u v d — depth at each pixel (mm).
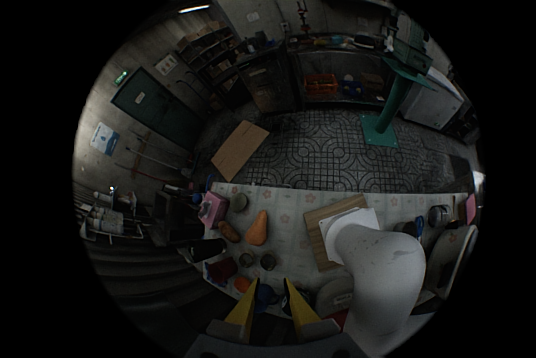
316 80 1278
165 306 87
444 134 556
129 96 525
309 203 355
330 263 265
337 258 208
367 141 1069
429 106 471
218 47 1800
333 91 1160
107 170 434
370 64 822
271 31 721
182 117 1706
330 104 1373
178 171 1779
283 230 354
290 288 74
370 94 1025
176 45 785
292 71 1156
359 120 1178
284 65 829
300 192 374
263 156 1435
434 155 660
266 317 260
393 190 852
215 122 2099
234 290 326
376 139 1037
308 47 628
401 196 255
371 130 1082
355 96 1083
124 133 652
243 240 383
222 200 401
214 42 1358
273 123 1557
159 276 244
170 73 1061
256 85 1078
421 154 769
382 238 77
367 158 1037
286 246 335
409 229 204
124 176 745
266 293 258
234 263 354
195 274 403
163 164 1357
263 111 1519
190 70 1444
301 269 297
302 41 704
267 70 883
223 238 409
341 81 1118
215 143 1854
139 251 281
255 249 360
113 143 490
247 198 427
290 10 410
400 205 250
